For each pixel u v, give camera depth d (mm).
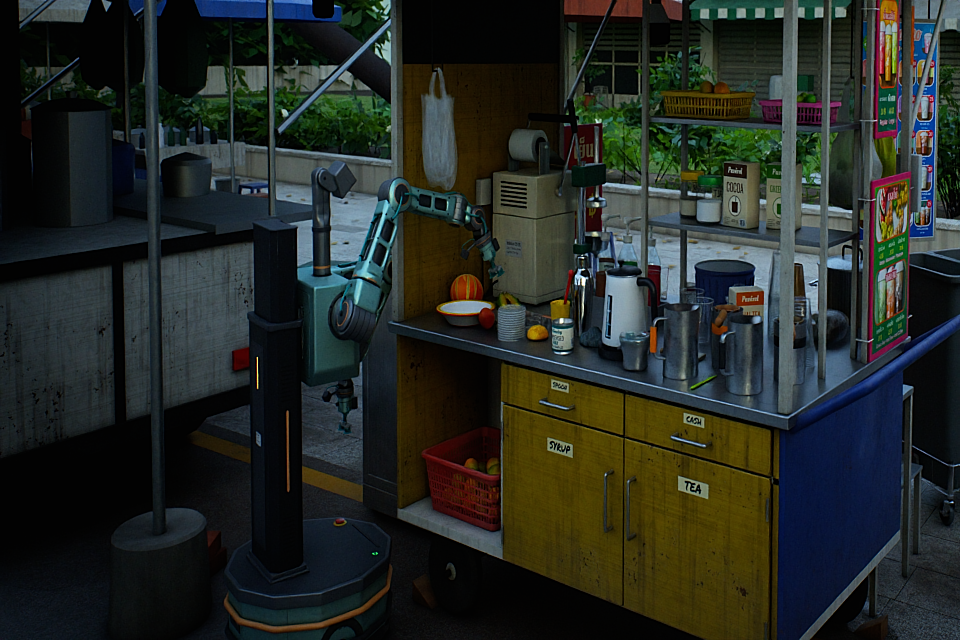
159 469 3682
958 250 5117
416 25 3809
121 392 4359
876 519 3507
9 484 4843
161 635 3573
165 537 3652
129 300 4387
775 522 2911
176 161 5509
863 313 3346
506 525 3488
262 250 3397
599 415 3240
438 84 3913
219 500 4705
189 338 4626
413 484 3864
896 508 3673
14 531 4380
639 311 3376
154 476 3679
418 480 3885
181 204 5280
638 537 3170
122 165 5563
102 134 4897
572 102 4006
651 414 3124
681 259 3780
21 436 4039
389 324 3774
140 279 4424
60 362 4154
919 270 4658
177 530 3709
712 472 3007
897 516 3684
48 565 4099
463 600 3736
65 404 4177
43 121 4759
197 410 4650
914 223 4035
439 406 3965
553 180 4088
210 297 4706
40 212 4791
